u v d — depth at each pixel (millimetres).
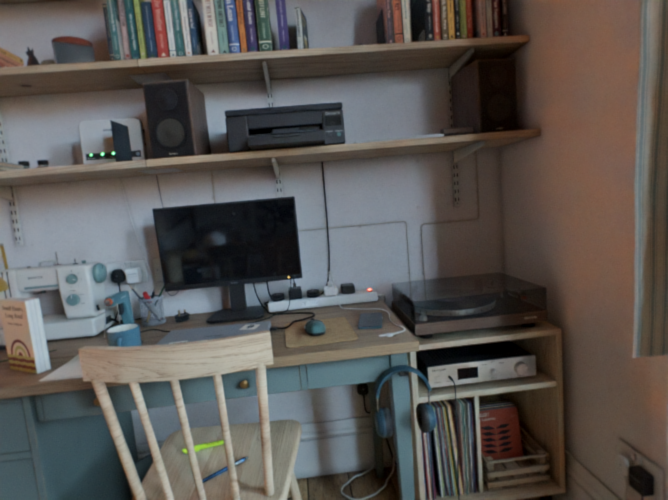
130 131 1445
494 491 1422
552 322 1456
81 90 1526
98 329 1453
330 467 1769
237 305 1581
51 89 1486
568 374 1393
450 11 1402
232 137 1345
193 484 1069
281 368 1130
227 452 940
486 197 1724
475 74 1426
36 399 1090
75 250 1619
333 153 1403
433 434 1393
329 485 1704
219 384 886
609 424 1221
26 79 1365
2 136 1545
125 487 1552
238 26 1402
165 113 1356
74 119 1569
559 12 1267
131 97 1577
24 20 1521
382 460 1714
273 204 1503
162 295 1663
